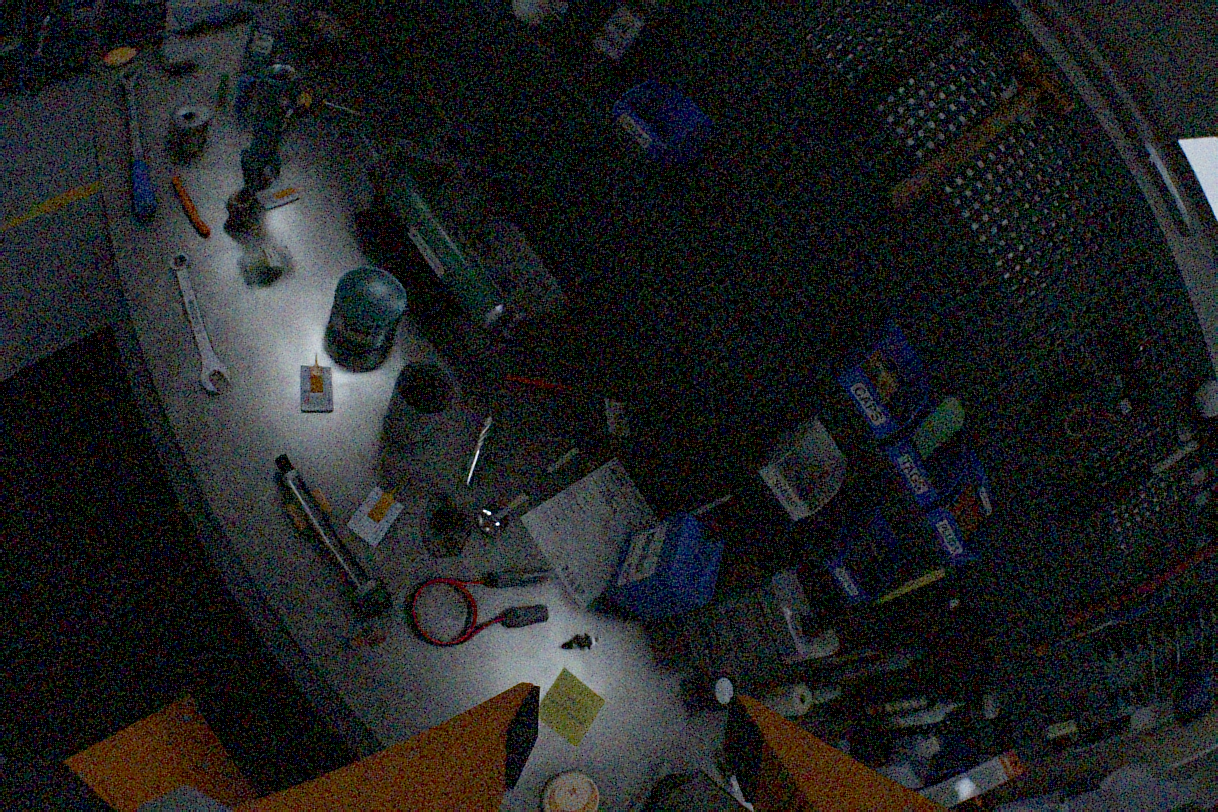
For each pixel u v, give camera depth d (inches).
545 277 35.16
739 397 33.28
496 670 20.73
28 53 29.88
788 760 3.13
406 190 25.67
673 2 23.66
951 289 22.78
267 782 31.83
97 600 28.90
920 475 22.12
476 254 31.37
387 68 37.16
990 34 14.68
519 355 30.71
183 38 23.69
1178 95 38.48
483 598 22.18
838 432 30.15
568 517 27.23
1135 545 19.61
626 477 31.15
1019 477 23.90
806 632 22.57
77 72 41.01
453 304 29.13
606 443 31.54
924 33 16.45
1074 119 14.78
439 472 23.96
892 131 21.05
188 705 30.58
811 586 36.14
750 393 32.68
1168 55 33.33
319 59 32.36
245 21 28.81
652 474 32.63
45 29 11.44
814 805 2.38
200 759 28.48
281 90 20.11
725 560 32.83
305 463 19.95
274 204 24.21
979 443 24.87
